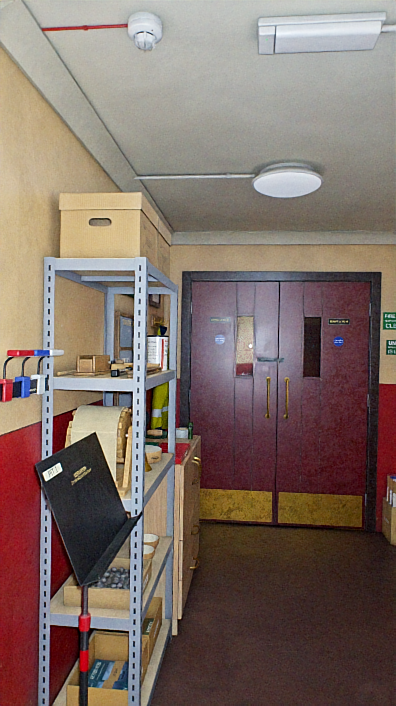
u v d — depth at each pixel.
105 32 1.473
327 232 3.892
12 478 1.519
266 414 4.035
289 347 4.015
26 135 1.568
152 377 1.843
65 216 1.762
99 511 1.479
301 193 2.658
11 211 1.480
